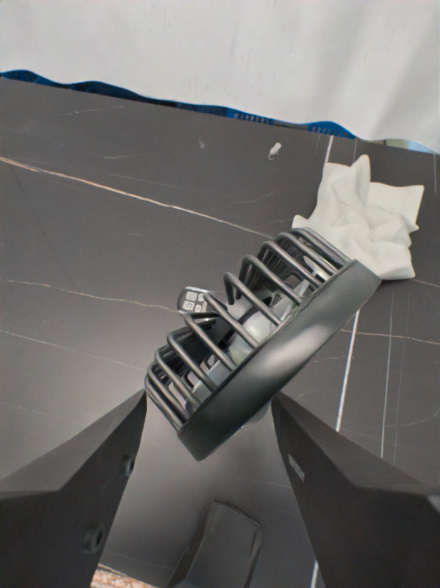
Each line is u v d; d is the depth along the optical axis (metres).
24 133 0.418
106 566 0.221
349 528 0.066
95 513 0.078
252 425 0.253
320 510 0.079
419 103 0.406
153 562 0.223
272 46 0.380
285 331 0.079
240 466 0.254
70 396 0.271
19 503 0.051
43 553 0.058
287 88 0.418
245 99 0.448
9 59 0.469
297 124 0.937
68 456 0.073
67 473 0.067
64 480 0.065
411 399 0.285
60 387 0.274
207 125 0.446
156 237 0.352
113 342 0.295
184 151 0.419
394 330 0.316
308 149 0.434
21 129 0.422
